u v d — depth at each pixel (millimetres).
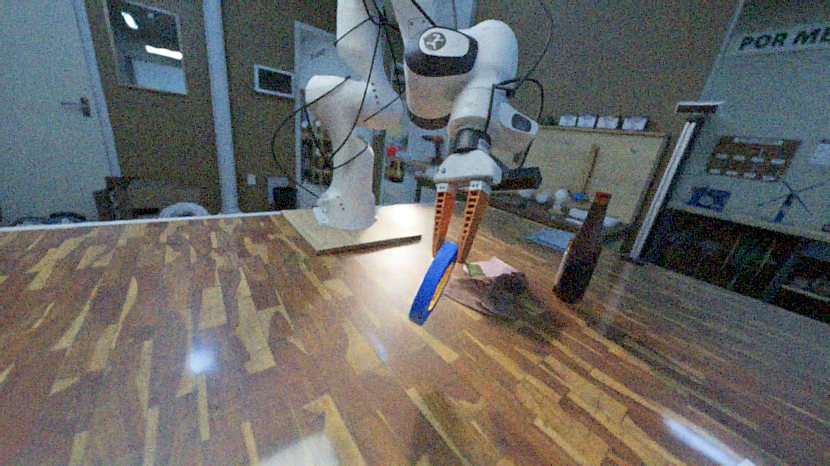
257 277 509
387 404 307
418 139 2829
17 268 440
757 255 2265
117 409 264
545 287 630
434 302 419
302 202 4027
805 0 2292
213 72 2541
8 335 324
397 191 5742
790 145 2413
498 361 392
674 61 1340
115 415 259
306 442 259
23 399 261
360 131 4134
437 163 2532
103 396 274
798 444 331
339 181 744
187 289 448
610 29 1528
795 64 2360
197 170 2846
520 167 498
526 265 737
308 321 416
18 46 1990
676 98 1347
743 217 2356
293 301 457
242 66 2786
